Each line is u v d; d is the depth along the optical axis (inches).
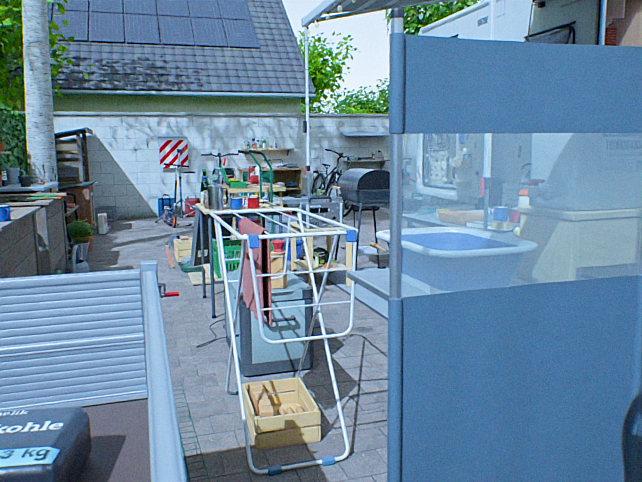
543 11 228.27
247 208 158.86
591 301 47.82
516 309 45.86
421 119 40.91
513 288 45.43
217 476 80.54
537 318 46.76
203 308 167.91
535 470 49.26
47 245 164.55
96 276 55.94
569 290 47.07
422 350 43.59
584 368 48.69
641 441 51.53
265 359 115.96
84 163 386.46
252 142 419.06
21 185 204.62
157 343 35.24
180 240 250.91
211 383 113.04
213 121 413.17
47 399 56.31
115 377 57.94
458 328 44.52
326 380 113.76
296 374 117.07
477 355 45.45
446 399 45.09
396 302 41.75
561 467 49.75
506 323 45.71
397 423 43.20
